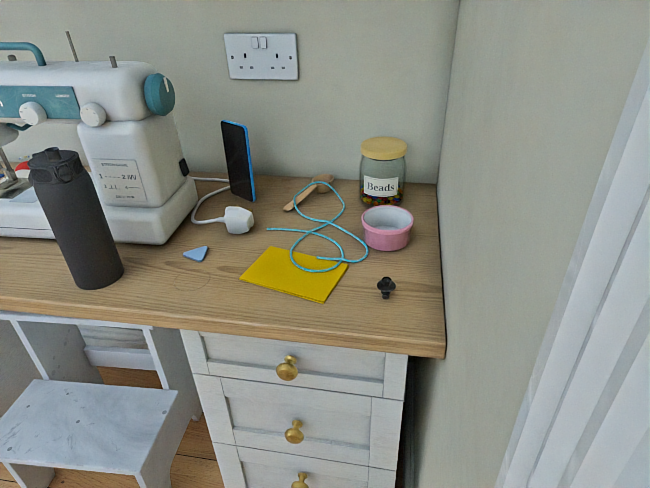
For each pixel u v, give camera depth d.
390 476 0.819
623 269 0.109
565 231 0.199
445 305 0.634
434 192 0.935
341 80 0.886
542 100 0.248
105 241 0.676
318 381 0.708
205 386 0.769
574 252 0.133
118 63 0.711
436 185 0.969
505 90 0.346
